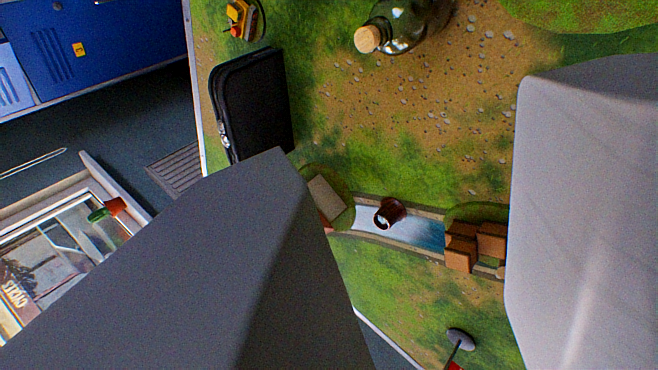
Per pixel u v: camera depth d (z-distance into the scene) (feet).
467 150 1.047
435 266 1.429
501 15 0.803
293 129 1.537
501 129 0.947
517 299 0.243
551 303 0.183
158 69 7.154
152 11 4.781
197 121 2.088
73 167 5.342
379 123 1.207
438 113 1.042
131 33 4.745
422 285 1.555
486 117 0.956
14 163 5.183
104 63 4.714
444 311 1.556
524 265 0.215
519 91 0.175
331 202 1.535
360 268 1.817
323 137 1.437
